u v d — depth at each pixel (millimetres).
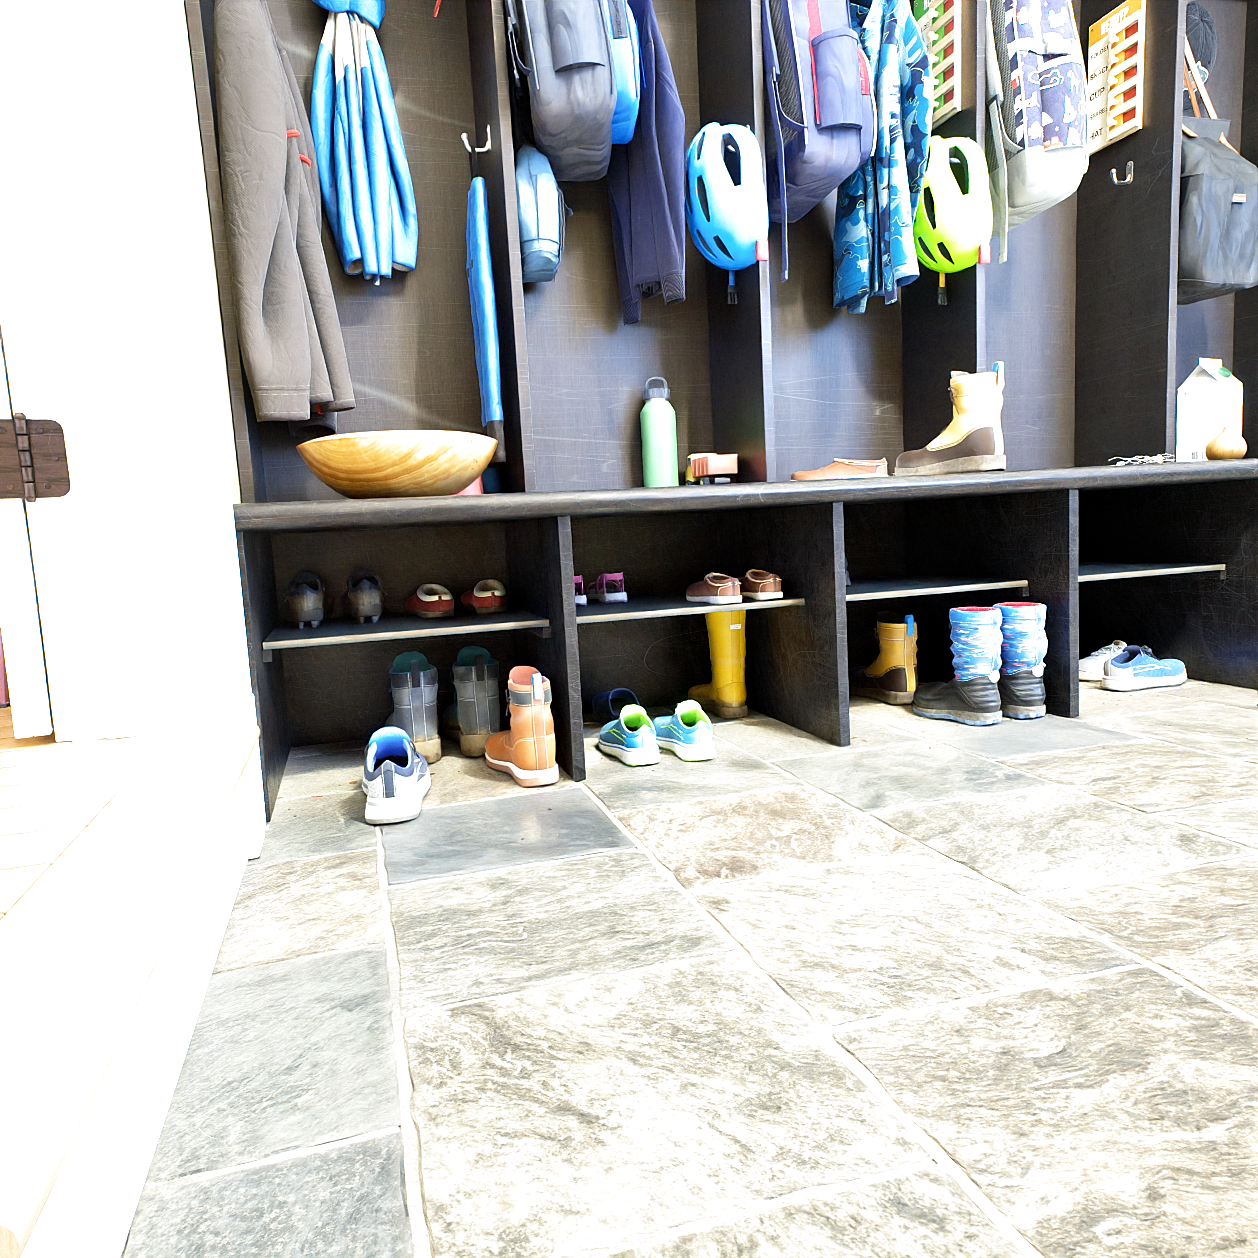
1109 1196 556
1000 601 1919
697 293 2027
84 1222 491
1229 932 878
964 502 2002
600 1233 546
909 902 974
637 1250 530
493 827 1291
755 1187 575
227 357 1536
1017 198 1904
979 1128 619
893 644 1944
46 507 1113
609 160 1788
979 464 1667
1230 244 2055
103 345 1115
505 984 845
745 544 1944
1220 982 789
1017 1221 540
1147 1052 694
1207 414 2159
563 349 1955
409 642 1918
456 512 1386
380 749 1427
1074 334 2304
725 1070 694
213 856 954
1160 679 1994
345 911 1028
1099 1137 605
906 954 860
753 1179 582
